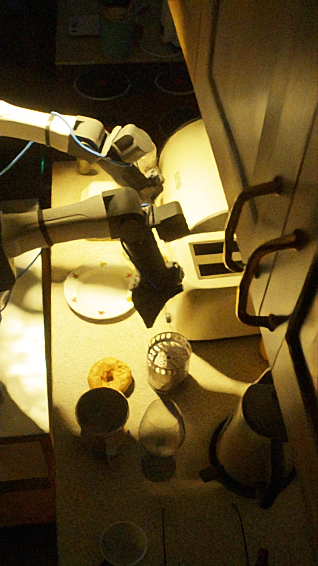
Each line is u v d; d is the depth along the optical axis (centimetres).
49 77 360.5
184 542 103.8
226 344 131.8
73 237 101.6
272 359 62.9
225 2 72.0
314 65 45.2
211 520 106.6
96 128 121.5
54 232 99.7
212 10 79.4
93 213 99.1
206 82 87.3
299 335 56.2
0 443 124.6
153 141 177.5
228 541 104.2
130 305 135.4
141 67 204.8
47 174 177.7
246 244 71.0
